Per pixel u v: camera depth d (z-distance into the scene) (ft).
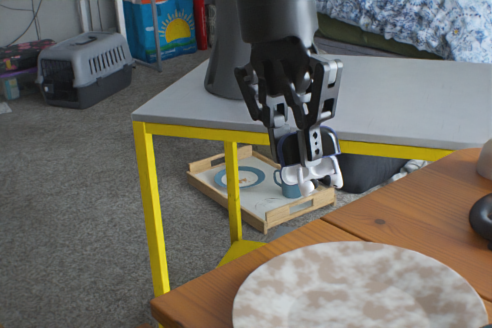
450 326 1.725
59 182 8.417
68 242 7.038
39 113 10.890
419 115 3.766
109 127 10.124
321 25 9.762
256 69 2.110
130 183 8.287
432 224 2.290
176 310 1.920
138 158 4.170
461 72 4.465
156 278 4.537
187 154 9.026
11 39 12.639
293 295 1.912
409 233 2.243
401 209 2.399
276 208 6.990
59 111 10.927
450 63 4.668
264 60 2.096
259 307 1.836
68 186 8.297
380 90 4.200
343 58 4.909
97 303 6.016
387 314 1.814
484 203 2.263
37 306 6.013
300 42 1.974
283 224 7.163
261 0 1.944
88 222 7.420
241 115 3.910
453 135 3.475
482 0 7.878
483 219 2.252
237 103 4.108
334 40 9.723
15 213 7.701
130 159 8.970
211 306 1.929
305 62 1.977
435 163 2.744
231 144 5.562
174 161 8.835
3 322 5.814
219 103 4.125
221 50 4.205
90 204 7.819
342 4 9.110
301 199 7.148
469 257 2.089
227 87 4.185
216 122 3.864
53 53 10.706
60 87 11.583
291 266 2.006
